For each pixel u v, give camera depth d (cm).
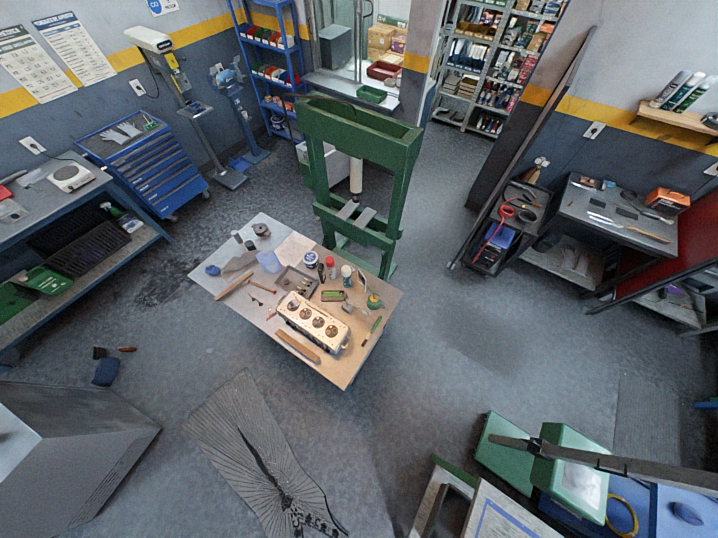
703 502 113.3
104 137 231.6
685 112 164.4
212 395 206.0
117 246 251.8
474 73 338.4
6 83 185.0
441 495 152.9
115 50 222.3
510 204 214.5
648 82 165.8
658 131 179.5
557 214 204.4
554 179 230.0
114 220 258.7
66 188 194.8
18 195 197.1
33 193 196.4
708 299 242.0
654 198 195.8
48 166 215.0
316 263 164.4
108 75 225.7
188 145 310.7
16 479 116.5
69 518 150.1
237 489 176.3
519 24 393.5
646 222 194.7
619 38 159.3
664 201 193.4
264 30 283.9
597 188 213.9
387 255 202.6
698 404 203.2
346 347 130.1
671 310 227.1
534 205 212.8
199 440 190.6
